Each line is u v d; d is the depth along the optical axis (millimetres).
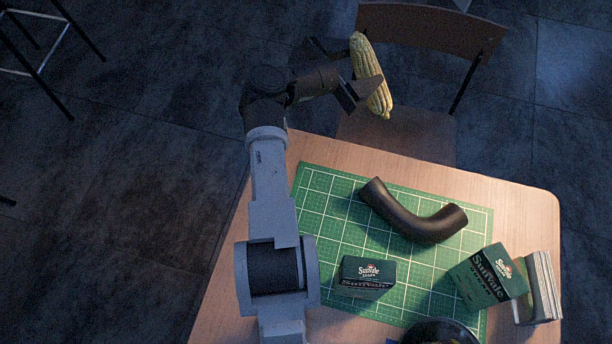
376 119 1381
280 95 573
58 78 1973
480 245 885
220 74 2008
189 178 1758
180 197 1718
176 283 1563
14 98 1916
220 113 1908
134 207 1694
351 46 684
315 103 1946
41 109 1893
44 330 1479
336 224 898
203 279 1576
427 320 794
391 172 961
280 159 511
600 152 1866
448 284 847
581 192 1775
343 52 703
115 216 1674
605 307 1564
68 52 2045
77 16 2153
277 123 533
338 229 893
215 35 2119
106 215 1675
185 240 1638
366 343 796
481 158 1837
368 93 666
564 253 1653
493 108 1959
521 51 2123
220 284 838
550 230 907
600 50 2139
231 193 1732
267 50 2083
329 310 821
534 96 1999
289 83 585
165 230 1654
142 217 1675
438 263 866
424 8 1125
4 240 1619
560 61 2099
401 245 881
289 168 959
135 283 1559
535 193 946
